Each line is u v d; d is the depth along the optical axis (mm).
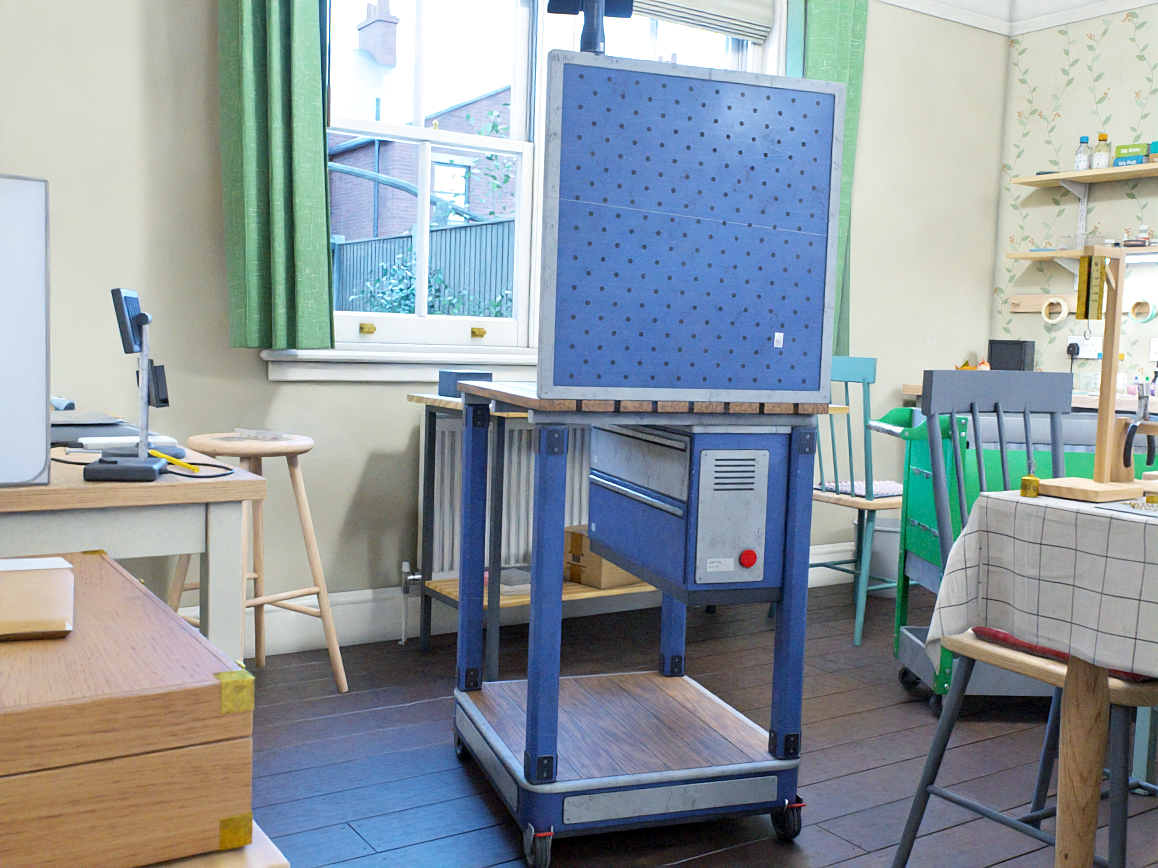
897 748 2735
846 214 4192
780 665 2182
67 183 2935
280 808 2274
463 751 2545
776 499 2155
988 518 1579
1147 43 4385
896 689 3205
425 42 3605
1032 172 4808
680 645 2699
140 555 1447
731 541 2129
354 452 3427
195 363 3150
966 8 4725
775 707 2199
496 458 3017
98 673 846
